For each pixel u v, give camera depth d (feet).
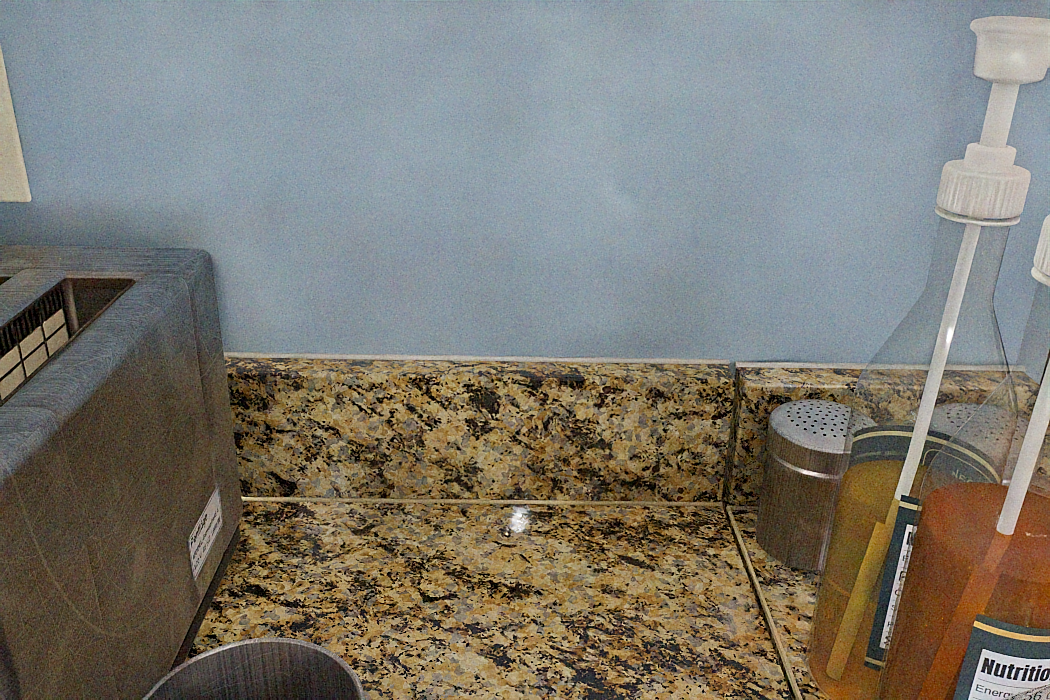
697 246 2.076
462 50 1.897
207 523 1.718
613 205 2.035
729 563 2.032
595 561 2.028
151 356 1.440
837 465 1.888
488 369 2.130
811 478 1.915
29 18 1.861
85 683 1.229
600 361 2.177
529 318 2.142
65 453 1.168
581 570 1.998
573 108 1.948
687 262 2.091
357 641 1.784
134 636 1.390
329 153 1.980
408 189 2.015
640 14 1.873
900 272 2.108
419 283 2.104
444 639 1.794
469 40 1.890
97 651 1.264
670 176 2.010
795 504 1.960
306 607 1.870
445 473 2.196
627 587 1.949
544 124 1.961
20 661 1.063
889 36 1.897
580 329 2.155
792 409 2.004
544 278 2.103
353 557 2.022
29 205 2.018
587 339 2.166
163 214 2.030
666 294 2.122
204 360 1.691
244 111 1.942
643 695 1.673
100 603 1.279
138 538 1.400
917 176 2.017
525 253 2.078
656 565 2.020
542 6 1.865
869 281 2.116
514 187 2.016
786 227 2.061
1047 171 2.016
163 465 1.497
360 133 1.964
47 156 1.975
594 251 2.078
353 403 2.117
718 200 2.033
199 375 1.666
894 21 1.885
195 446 1.650
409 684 1.685
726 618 1.867
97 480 1.256
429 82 1.923
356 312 2.131
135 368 1.379
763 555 2.061
